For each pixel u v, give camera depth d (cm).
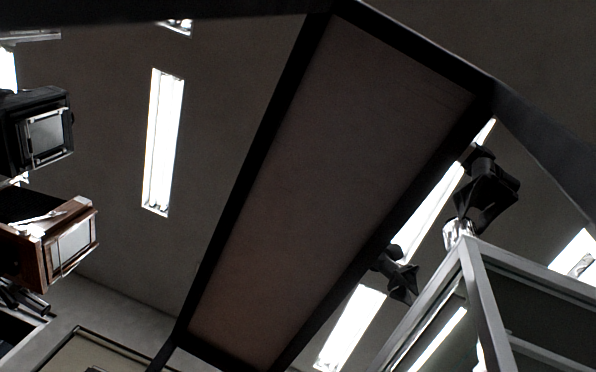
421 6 190.7
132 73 250.2
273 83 229.5
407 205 59.9
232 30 220.2
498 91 45.0
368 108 57.1
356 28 52.2
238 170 266.2
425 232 253.6
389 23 48.1
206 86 241.4
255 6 22.4
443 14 190.0
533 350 47.0
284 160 65.0
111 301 359.9
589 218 21.3
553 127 29.7
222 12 18.6
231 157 262.4
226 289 84.4
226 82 236.7
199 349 94.4
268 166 66.3
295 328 85.0
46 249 112.5
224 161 265.5
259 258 77.4
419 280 272.9
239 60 227.9
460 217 81.2
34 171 318.9
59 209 122.6
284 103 56.9
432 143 57.2
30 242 107.5
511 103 39.6
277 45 218.0
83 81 262.9
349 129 59.4
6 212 119.1
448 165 55.1
